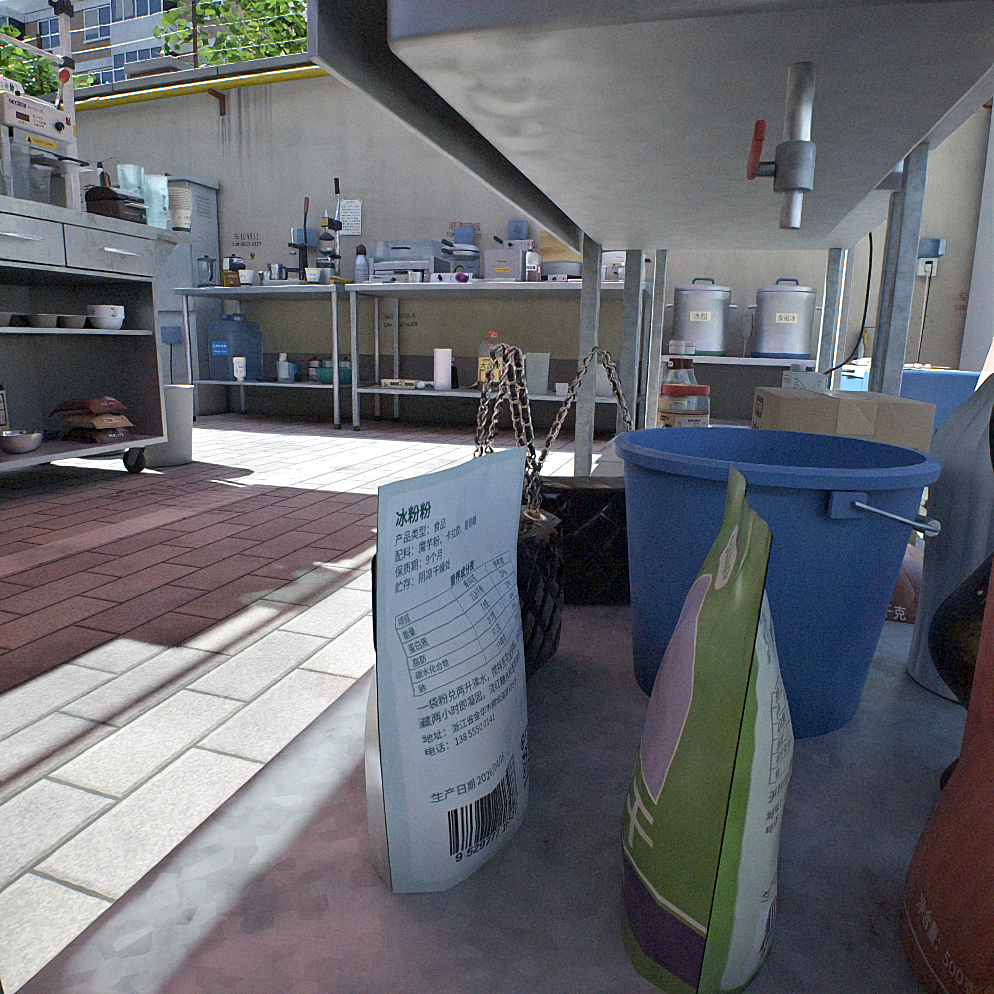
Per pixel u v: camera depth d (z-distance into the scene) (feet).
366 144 13.519
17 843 2.080
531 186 3.041
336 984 0.887
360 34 1.537
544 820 1.227
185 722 2.828
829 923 0.997
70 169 7.512
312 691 3.125
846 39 1.294
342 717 1.558
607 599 2.277
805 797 1.297
